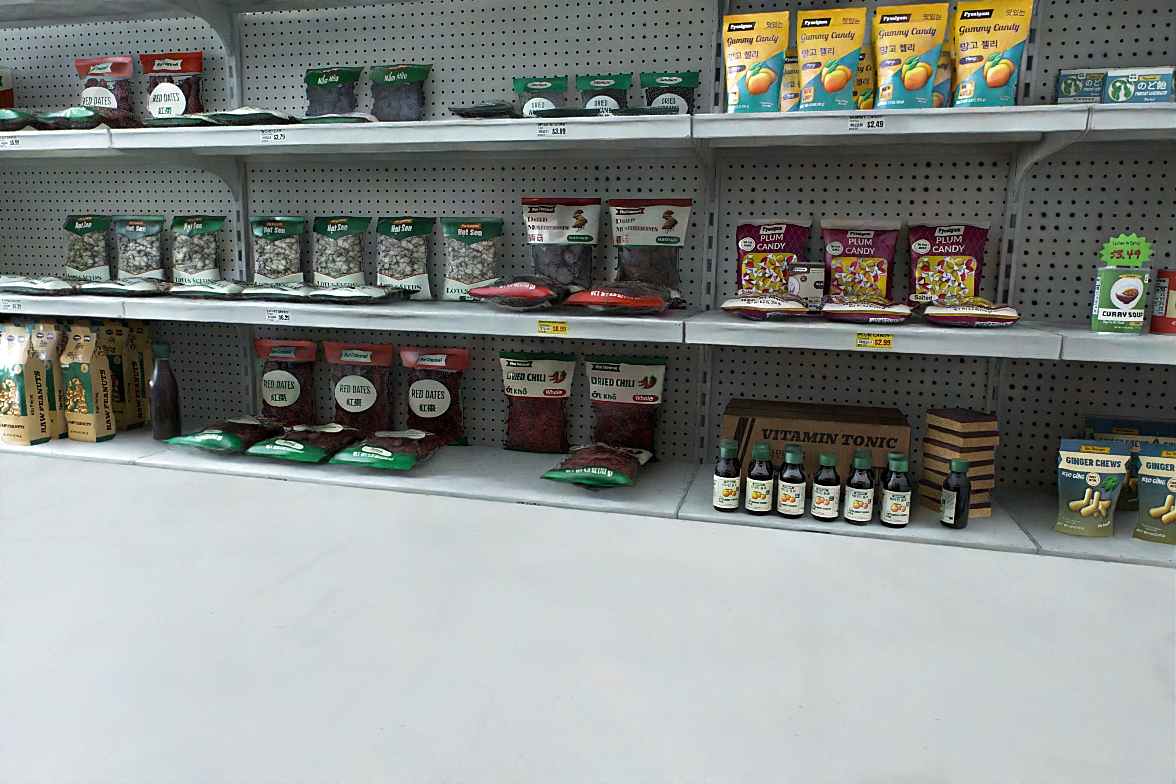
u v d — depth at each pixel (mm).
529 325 1491
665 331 1429
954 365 1691
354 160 1939
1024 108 1230
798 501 1436
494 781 142
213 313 1661
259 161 2003
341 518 283
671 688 174
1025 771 148
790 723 162
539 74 1817
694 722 162
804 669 184
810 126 1316
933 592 229
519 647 191
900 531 1390
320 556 247
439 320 1535
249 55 1990
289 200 2024
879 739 157
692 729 159
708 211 1751
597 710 165
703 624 206
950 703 171
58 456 1824
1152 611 219
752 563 248
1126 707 170
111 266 2192
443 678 176
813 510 1441
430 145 1723
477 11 1830
